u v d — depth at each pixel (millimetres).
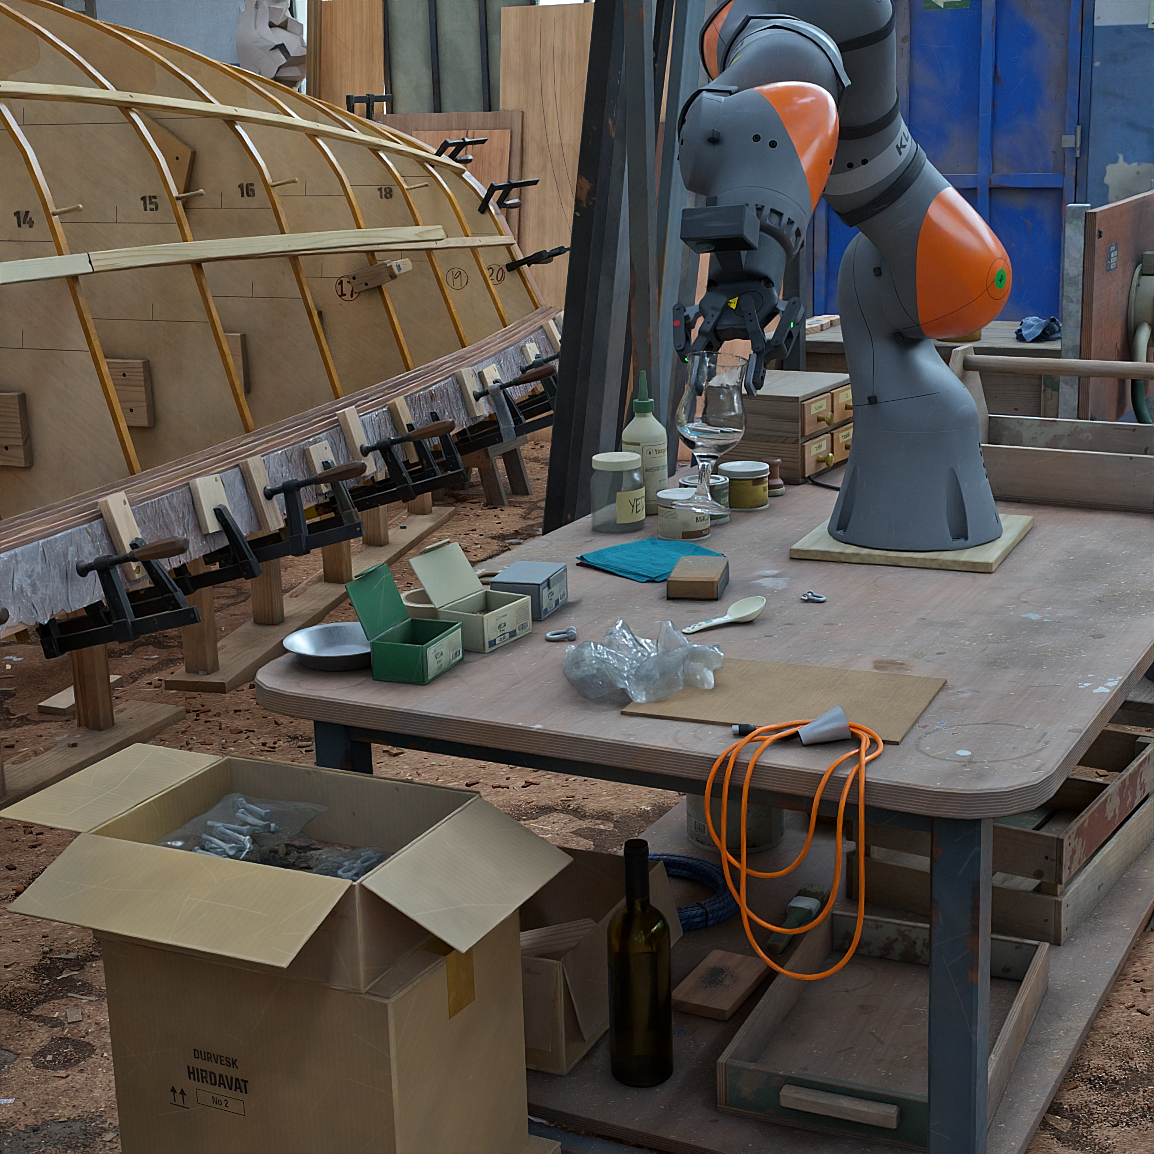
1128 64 6139
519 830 1975
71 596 3185
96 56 4341
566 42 7340
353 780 2077
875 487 2571
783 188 1918
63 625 3463
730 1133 2155
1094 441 3052
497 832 1957
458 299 5522
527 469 7065
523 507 6437
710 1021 2410
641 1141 2170
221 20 7757
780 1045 2327
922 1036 2338
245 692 4514
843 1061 2285
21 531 3164
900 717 1935
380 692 2084
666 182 4003
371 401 4336
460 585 2287
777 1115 2168
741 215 1824
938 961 1879
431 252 5055
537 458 7264
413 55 7731
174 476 3559
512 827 1975
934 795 1756
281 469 3829
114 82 4337
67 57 3867
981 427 3107
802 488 3032
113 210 3911
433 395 4560
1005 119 6388
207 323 3879
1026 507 2849
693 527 2704
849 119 2339
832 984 2477
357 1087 1866
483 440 4751
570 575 2548
